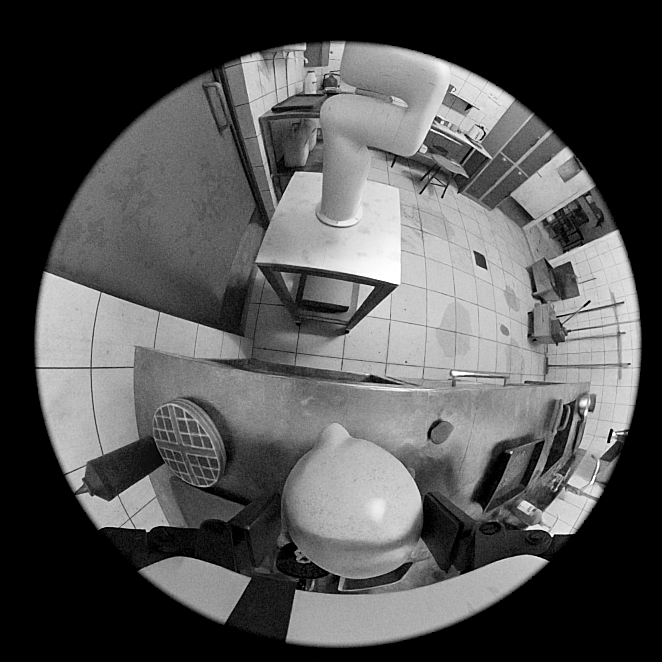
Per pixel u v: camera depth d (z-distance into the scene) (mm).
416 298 1250
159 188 213
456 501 283
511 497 266
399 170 1388
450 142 949
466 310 1295
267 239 376
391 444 280
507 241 1496
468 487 289
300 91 371
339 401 278
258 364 931
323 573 174
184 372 254
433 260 1298
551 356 1325
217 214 564
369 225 403
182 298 513
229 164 457
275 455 261
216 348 673
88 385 105
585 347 746
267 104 281
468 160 1083
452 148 1026
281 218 383
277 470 258
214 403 257
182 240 422
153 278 342
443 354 1240
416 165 1439
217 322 812
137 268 265
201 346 559
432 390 293
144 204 194
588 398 356
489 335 1309
